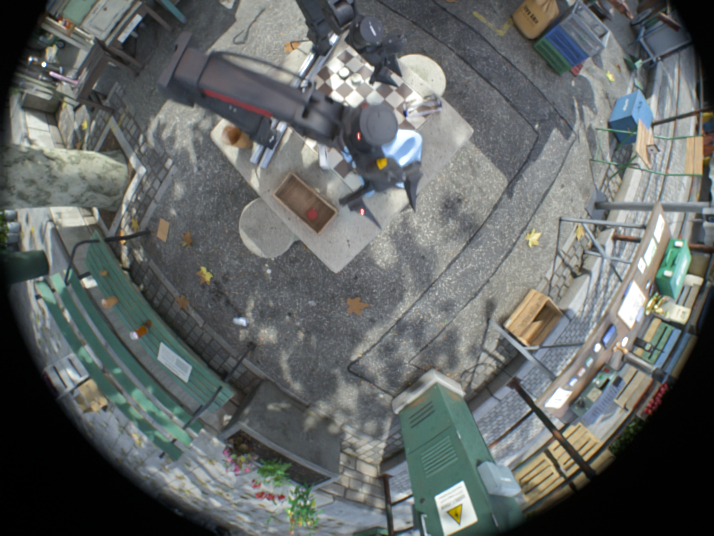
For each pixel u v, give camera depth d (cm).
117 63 117.1
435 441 83.8
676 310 49.3
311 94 28.3
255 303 138.6
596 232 140.0
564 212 139.7
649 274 63.1
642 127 96.3
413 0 143.6
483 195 140.1
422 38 142.7
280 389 137.0
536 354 125.2
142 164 141.7
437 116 66.7
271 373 137.2
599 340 62.5
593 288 126.5
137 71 143.1
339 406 136.5
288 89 27.3
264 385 127.6
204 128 141.4
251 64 142.4
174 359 92.4
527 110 141.5
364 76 67.0
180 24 143.9
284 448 88.8
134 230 138.9
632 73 143.1
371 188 34.7
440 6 143.4
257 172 66.3
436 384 122.4
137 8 101.7
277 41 142.8
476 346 137.6
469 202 140.0
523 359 129.8
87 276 93.6
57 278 72.4
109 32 97.0
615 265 126.8
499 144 140.9
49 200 76.9
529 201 139.9
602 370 60.0
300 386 137.0
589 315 125.9
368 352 137.7
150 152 141.2
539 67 142.4
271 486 85.8
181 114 141.7
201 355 137.9
